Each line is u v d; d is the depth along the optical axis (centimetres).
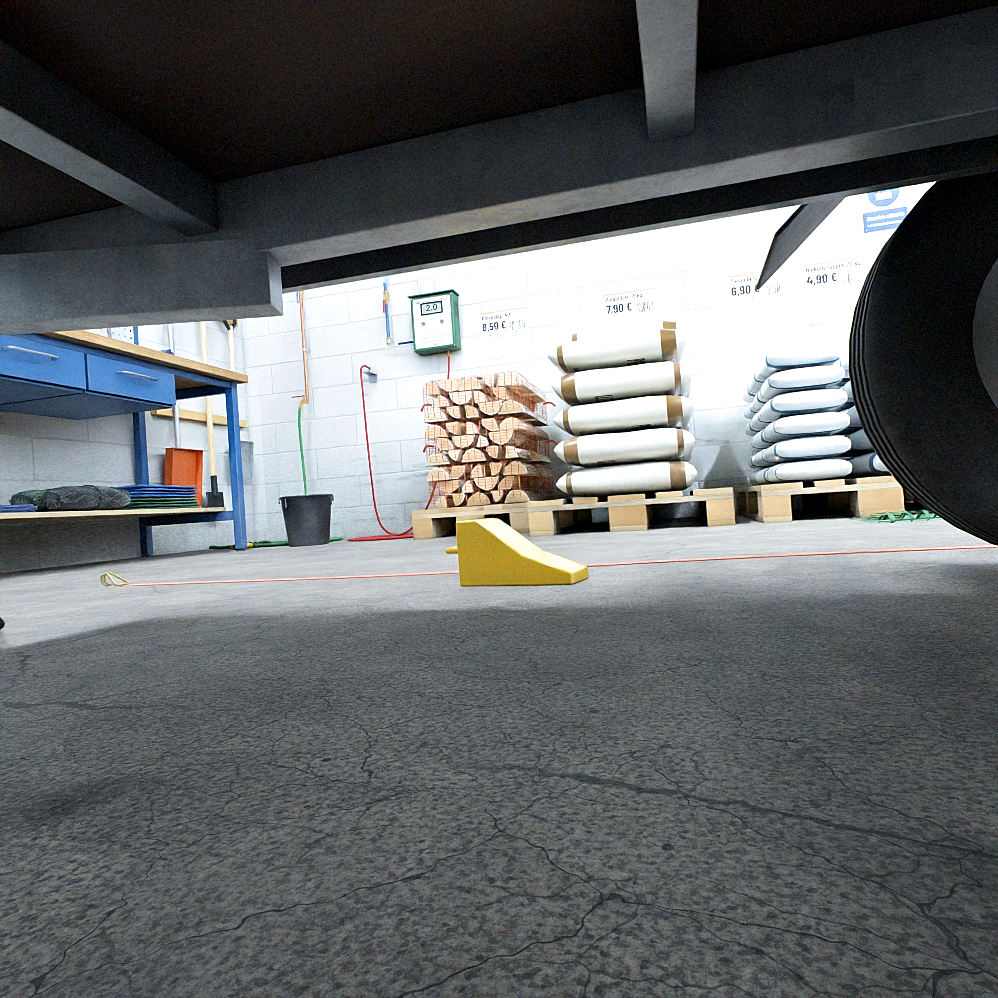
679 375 260.6
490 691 47.1
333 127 65.0
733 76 59.5
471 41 54.4
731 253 376.6
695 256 381.7
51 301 72.3
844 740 33.6
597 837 25.6
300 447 428.9
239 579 161.4
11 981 19.6
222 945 20.6
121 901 23.5
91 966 20.1
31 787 34.9
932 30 55.4
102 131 59.1
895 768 29.9
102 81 56.1
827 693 41.4
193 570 209.3
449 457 341.5
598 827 26.4
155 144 65.2
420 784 31.8
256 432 457.6
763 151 58.9
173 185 67.2
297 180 71.0
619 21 53.3
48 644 82.1
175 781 34.4
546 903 21.6
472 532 111.9
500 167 65.2
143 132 63.7
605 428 272.9
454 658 58.5
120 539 348.7
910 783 28.3
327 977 18.9
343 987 18.4
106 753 39.5
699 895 21.5
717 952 18.8
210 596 126.1
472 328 416.8
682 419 266.5
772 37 56.5
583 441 269.6
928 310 84.1
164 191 65.9
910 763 30.3
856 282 359.7
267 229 72.0
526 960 19.0
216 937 21.0
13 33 50.1
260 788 32.7
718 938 19.3
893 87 56.2
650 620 70.0
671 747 34.3
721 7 52.6
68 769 37.3
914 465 86.5
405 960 19.3
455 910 21.6
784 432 253.8
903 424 85.6
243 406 455.7
